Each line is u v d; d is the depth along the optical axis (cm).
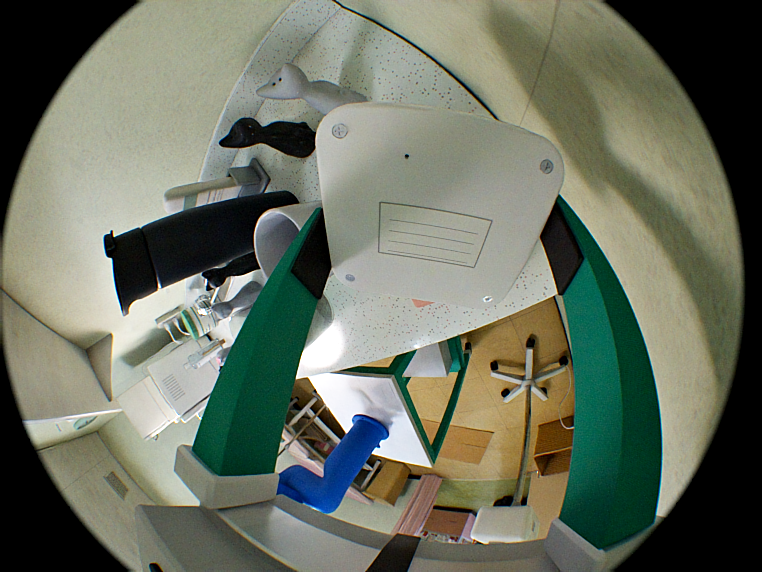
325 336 36.8
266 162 28.0
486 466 149.9
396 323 28.4
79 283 17.6
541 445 90.2
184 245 15.7
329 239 7.6
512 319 95.7
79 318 21.1
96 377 27.7
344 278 8.9
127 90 6.4
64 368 12.8
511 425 119.0
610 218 6.0
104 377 30.3
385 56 14.6
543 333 89.1
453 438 151.5
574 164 6.8
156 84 9.1
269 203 24.1
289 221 22.7
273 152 26.6
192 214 16.6
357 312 30.9
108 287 27.2
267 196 24.6
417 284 8.4
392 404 50.1
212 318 64.1
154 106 11.5
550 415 100.4
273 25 11.3
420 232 6.6
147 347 70.8
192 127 19.5
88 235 15.2
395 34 12.7
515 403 111.4
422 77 14.5
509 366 105.3
